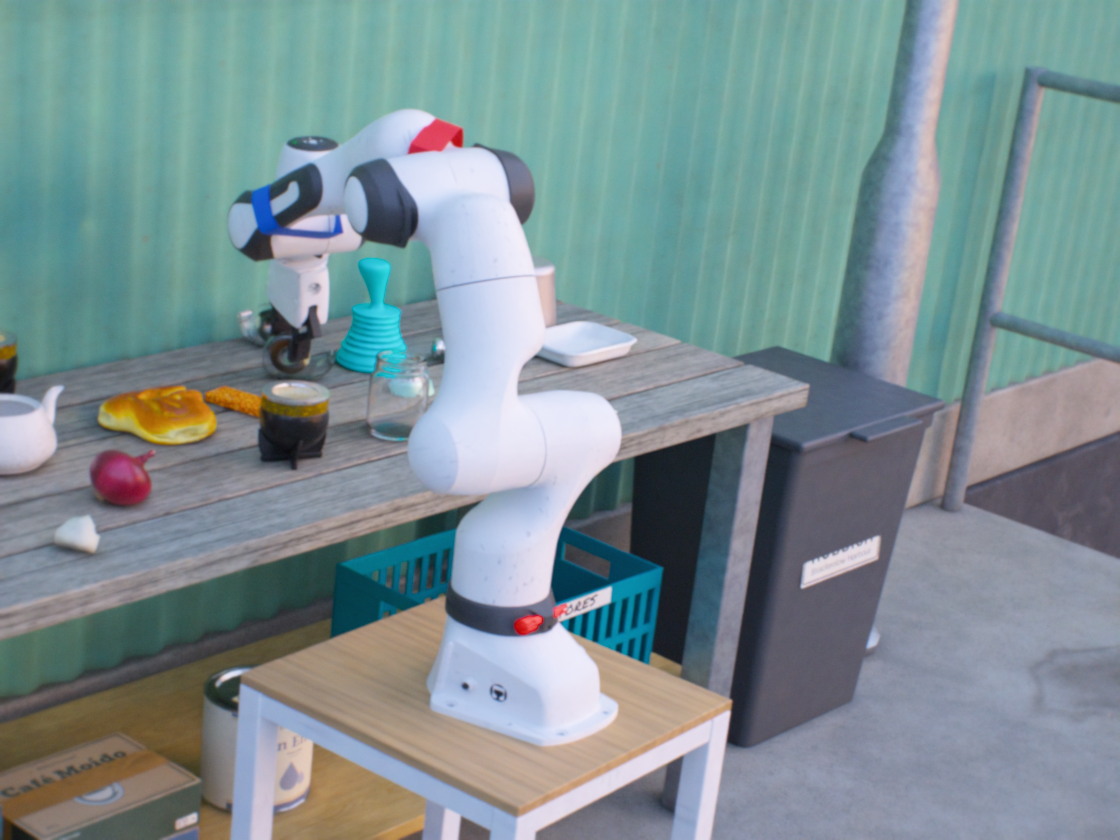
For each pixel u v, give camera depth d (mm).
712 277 4140
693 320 4136
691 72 3880
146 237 3119
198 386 3043
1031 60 4715
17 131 2894
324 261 2992
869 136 4373
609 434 2445
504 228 2396
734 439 3293
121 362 3110
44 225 2970
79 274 3036
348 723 2429
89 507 2597
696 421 3128
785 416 3622
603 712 2502
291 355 3065
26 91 2878
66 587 2379
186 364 3128
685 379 3291
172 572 2473
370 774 3106
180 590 3399
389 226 2437
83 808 2692
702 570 3393
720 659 3432
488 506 2470
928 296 4740
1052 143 4899
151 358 3139
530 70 3588
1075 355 5329
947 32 3773
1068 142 4954
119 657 3345
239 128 3174
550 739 2422
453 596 2470
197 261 3197
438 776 2353
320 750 3159
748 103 4026
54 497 2616
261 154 3203
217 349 3206
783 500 3569
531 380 3208
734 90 4000
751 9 3948
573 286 3851
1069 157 4980
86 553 2469
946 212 4671
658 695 2567
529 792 2320
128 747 2848
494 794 2309
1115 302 5393
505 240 2392
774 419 3602
